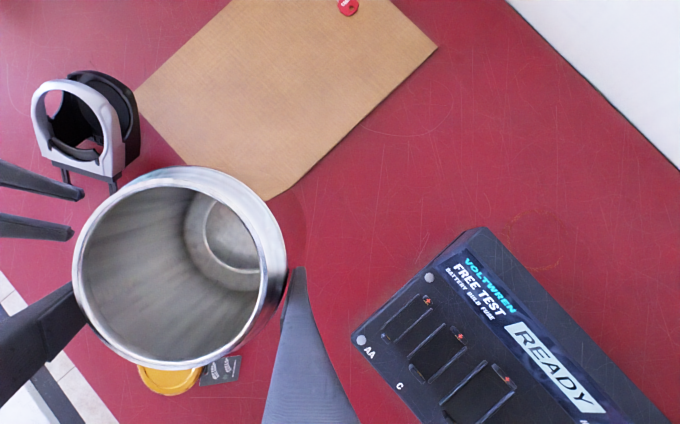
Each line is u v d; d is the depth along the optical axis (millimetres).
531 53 500
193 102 509
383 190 492
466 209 486
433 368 450
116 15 529
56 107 521
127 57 523
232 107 506
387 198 491
